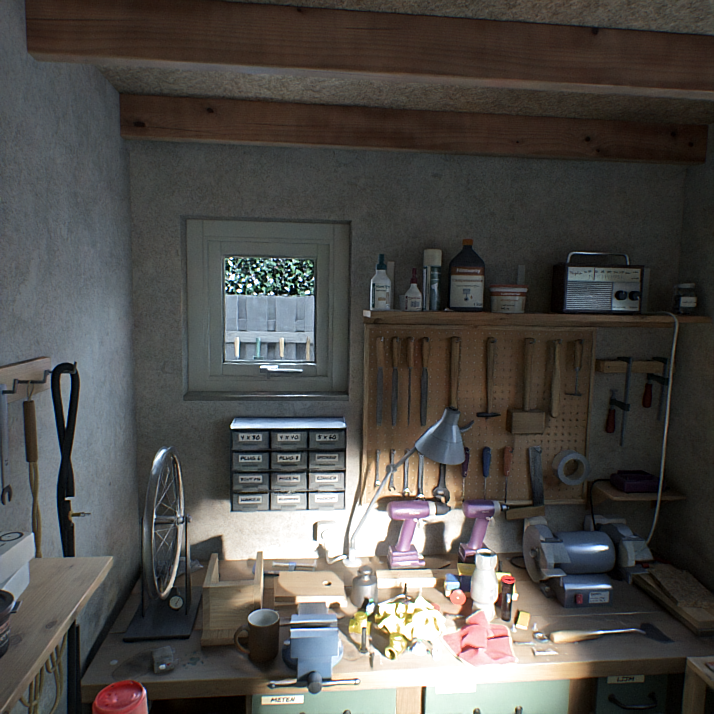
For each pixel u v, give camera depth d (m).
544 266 1.943
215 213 1.817
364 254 1.878
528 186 1.907
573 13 1.154
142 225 1.799
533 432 1.916
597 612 1.658
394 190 1.865
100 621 1.542
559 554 1.686
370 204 1.862
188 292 1.928
